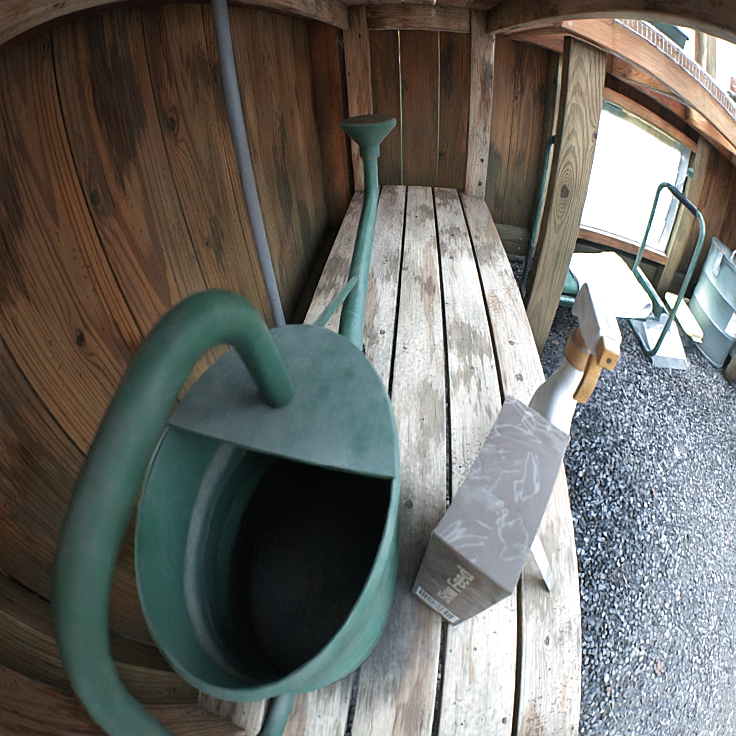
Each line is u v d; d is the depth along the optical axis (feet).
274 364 0.510
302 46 2.090
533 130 2.720
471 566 0.517
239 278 1.742
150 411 0.247
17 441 0.452
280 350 0.678
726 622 0.712
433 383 1.527
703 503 1.456
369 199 1.275
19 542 0.402
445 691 0.751
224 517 0.818
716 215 2.160
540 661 0.746
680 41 0.551
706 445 1.764
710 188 1.997
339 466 0.506
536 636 0.806
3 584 0.263
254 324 0.430
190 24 0.841
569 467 1.978
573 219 1.795
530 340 1.659
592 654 1.176
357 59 2.256
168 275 1.136
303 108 2.368
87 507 0.176
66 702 0.209
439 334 1.729
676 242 2.588
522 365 1.553
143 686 0.559
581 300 0.780
